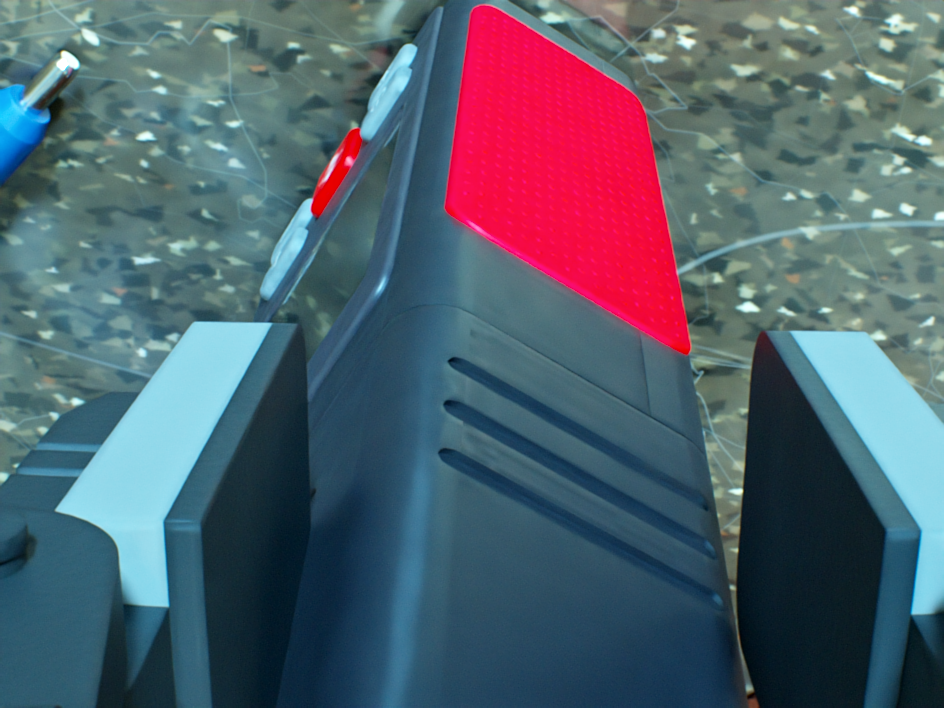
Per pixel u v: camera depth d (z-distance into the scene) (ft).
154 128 0.709
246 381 0.277
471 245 0.423
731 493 0.789
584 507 0.342
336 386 0.408
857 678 0.223
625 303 0.448
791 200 0.713
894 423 0.257
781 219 0.718
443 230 0.428
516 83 0.561
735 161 0.706
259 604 0.267
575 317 0.424
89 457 0.275
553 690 0.279
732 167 0.707
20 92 0.682
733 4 0.671
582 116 0.575
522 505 0.331
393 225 0.449
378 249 0.447
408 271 0.410
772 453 0.303
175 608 0.216
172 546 0.213
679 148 0.704
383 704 0.254
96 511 0.215
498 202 0.455
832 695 0.239
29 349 0.765
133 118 0.707
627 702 0.289
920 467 0.235
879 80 0.684
